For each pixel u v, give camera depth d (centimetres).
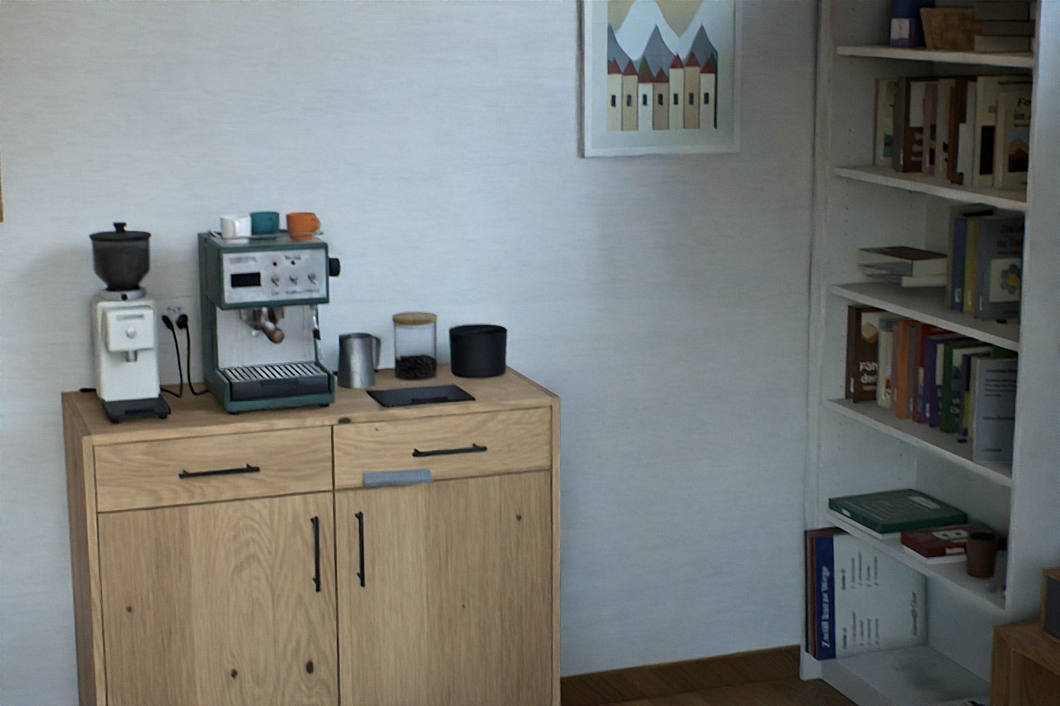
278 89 396.4
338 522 375.4
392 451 376.4
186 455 361.7
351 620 380.5
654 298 436.8
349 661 382.1
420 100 407.8
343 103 401.9
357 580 379.2
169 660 368.6
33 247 385.1
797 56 437.5
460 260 418.2
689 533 452.3
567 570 442.7
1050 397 369.7
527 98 416.3
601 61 419.0
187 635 368.9
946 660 454.0
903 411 430.6
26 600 398.9
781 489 458.9
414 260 414.4
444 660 389.5
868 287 441.3
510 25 411.6
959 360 413.8
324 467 372.1
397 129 407.2
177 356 388.1
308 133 400.5
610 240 430.0
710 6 425.6
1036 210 360.0
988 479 433.6
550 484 390.2
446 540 384.4
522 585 392.5
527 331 427.2
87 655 377.9
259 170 398.4
